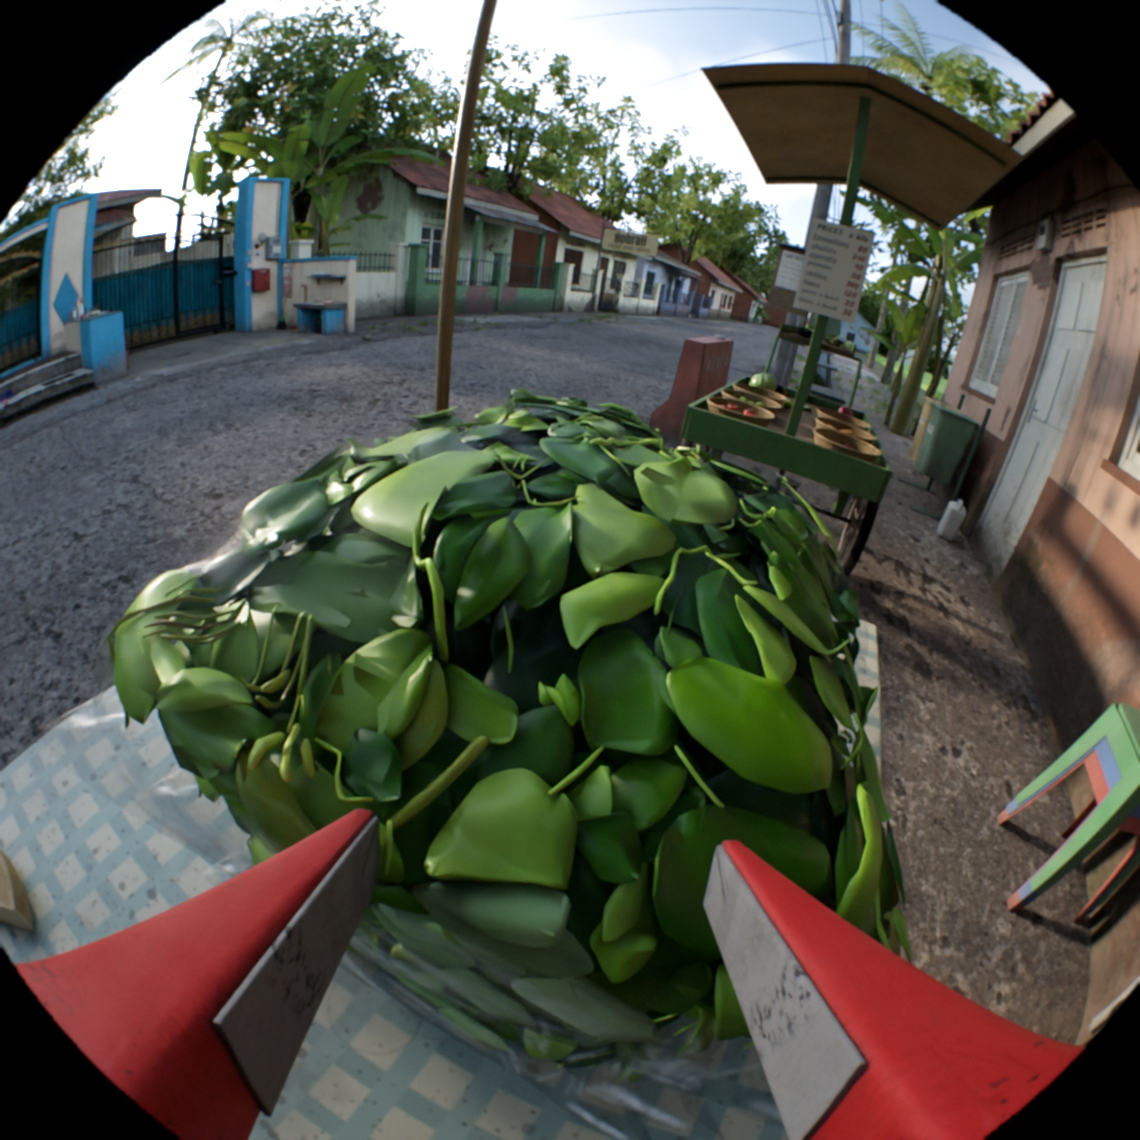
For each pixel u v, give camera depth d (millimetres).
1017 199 2556
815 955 55
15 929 123
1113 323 1373
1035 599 1924
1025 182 2346
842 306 1340
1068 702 1421
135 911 196
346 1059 172
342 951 66
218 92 5337
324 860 68
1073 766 908
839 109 1182
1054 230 1929
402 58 6711
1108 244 1256
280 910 53
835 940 57
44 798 223
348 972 214
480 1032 182
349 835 78
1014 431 2673
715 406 1730
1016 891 894
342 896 68
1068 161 1402
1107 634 1283
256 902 53
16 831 188
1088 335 1740
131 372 4356
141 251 7594
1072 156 1303
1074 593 1589
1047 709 1554
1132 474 1316
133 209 6685
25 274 4813
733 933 75
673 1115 170
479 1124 158
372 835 84
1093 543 1509
